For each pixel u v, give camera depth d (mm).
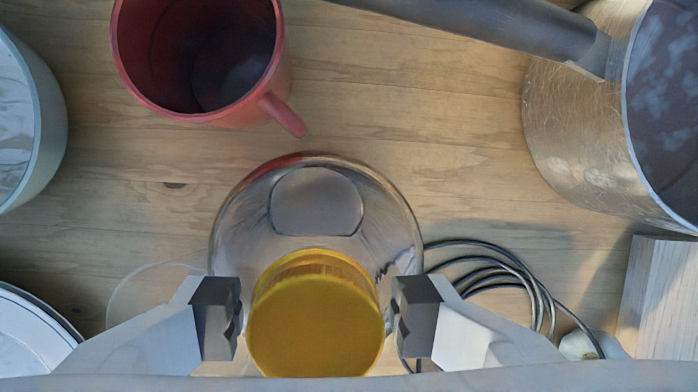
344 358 67
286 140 242
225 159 241
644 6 148
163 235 245
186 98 209
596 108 169
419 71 240
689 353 260
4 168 226
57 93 195
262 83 144
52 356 228
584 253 264
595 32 136
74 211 240
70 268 245
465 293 256
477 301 264
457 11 121
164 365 70
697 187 237
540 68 219
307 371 67
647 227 264
